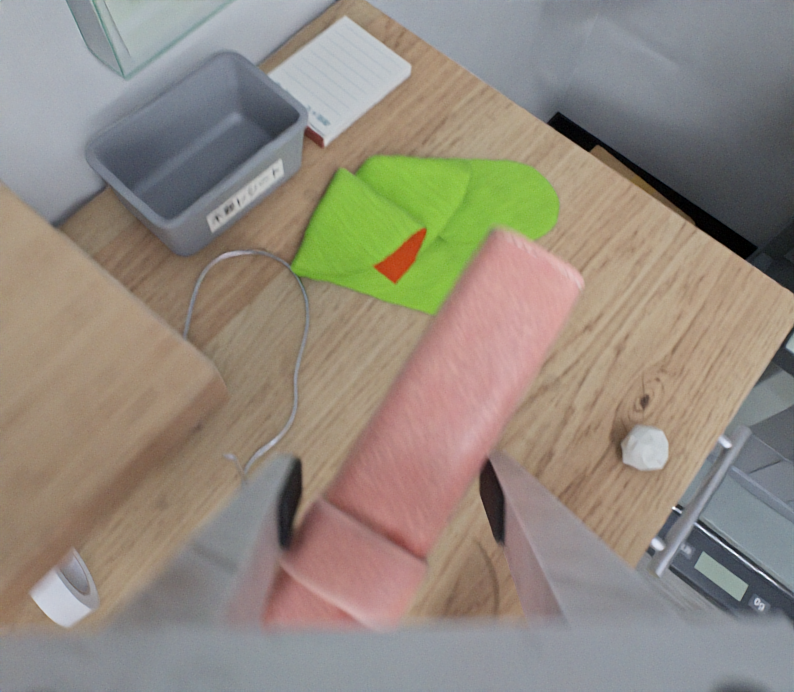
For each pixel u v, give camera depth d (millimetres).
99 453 137
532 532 143
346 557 169
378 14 625
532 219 554
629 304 534
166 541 445
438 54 613
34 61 430
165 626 109
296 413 483
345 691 70
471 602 445
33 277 150
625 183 576
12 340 145
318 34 611
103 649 77
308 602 169
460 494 179
